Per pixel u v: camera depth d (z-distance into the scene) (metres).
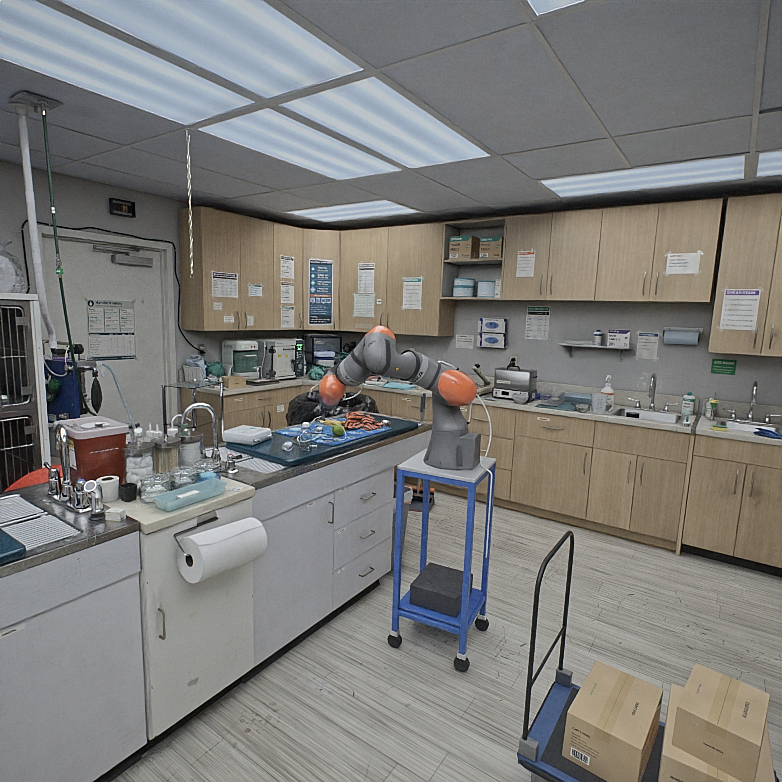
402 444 2.936
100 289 4.019
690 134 2.524
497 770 1.803
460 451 2.292
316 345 5.467
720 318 3.464
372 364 2.075
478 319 4.844
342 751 1.861
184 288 4.474
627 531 3.735
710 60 1.796
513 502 4.232
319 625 2.588
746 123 2.368
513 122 2.425
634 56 1.785
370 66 1.906
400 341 5.386
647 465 3.563
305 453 2.378
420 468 2.278
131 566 1.633
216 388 4.357
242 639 2.046
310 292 5.318
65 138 2.871
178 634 1.790
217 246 4.392
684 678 2.299
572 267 3.985
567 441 3.868
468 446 2.286
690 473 3.479
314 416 3.572
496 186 3.635
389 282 4.993
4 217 3.387
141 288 4.292
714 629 2.673
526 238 4.168
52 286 3.737
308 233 5.223
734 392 3.735
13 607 1.365
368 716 2.026
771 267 3.276
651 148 2.741
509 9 1.534
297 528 2.288
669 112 2.253
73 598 1.493
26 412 2.916
